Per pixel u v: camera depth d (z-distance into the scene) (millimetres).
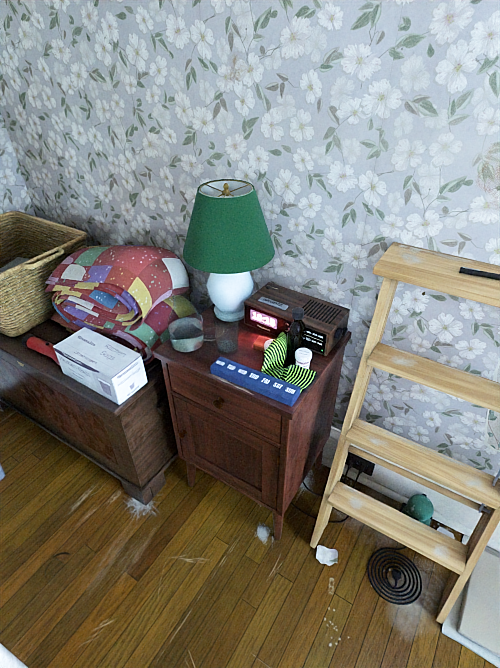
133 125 1237
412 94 818
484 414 1112
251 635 1135
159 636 1134
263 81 961
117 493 1475
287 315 1083
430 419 1219
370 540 1337
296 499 1452
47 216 1742
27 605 1196
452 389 906
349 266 1096
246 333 1158
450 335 1044
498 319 959
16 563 1289
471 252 914
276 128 1004
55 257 1325
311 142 976
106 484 1504
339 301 1172
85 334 1217
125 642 1124
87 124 1336
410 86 813
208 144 1131
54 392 1337
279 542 1334
